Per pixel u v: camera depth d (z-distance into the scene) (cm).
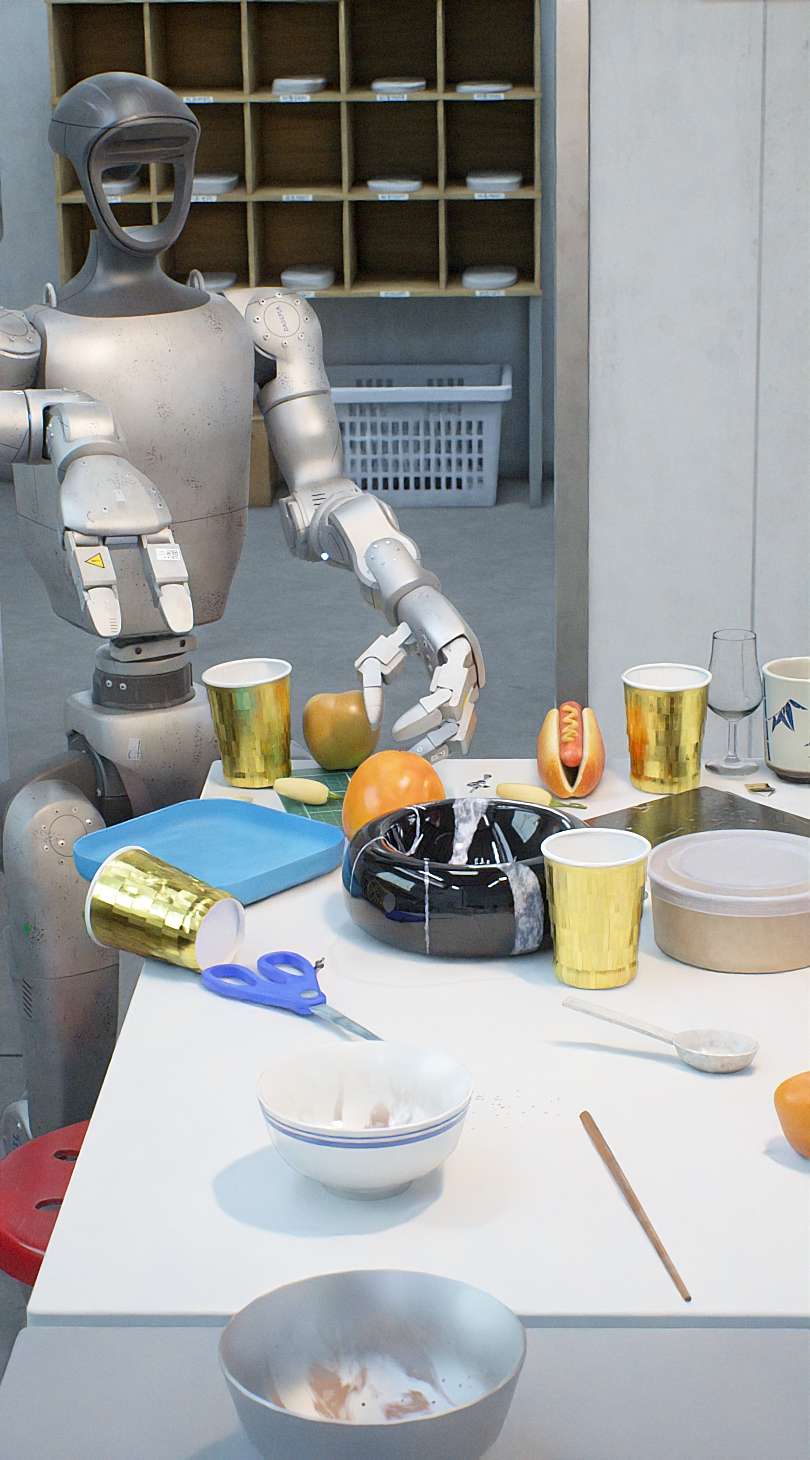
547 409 719.7
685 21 332.5
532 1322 152.7
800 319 342.2
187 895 198.6
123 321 244.0
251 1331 138.8
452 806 214.7
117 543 217.3
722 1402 143.2
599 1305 153.1
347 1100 172.2
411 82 674.9
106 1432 141.2
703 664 355.0
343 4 657.8
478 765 246.3
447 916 199.9
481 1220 162.9
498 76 694.9
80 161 239.9
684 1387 144.7
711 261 340.5
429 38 692.7
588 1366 146.8
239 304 253.3
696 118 335.7
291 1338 140.9
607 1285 155.2
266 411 254.7
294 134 700.3
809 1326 152.3
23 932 250.9
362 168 702.3
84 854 221.3
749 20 332.2
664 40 333.2
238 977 198.5
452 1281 141.2
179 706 256.3
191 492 249.0
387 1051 172.1
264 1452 132.4
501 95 662.2
